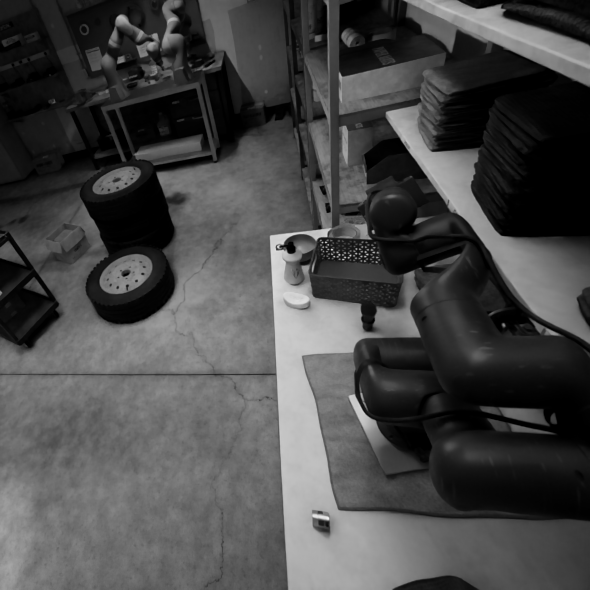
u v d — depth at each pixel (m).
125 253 2.977
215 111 4.268
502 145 0.658
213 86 4.084
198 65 4.188
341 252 1.311
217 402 2.014
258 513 1.576
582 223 0.621
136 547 1.617
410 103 1.189
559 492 0.392
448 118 0.869
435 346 0.482
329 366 1.053
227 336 2.328
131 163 3.182
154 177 2.953
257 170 3.783
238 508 1.611
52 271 3.507
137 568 1.560
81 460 1.995
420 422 0.601
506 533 0.710
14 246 2.521
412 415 0.598
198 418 1.977
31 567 1.684
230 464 1.756
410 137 1.015
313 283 1.273
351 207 1.478
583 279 0.575
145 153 4.390
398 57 1.238
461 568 0.693
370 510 0.788
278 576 1.410
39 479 1.985
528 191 0.611
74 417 2.214
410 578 0.702
